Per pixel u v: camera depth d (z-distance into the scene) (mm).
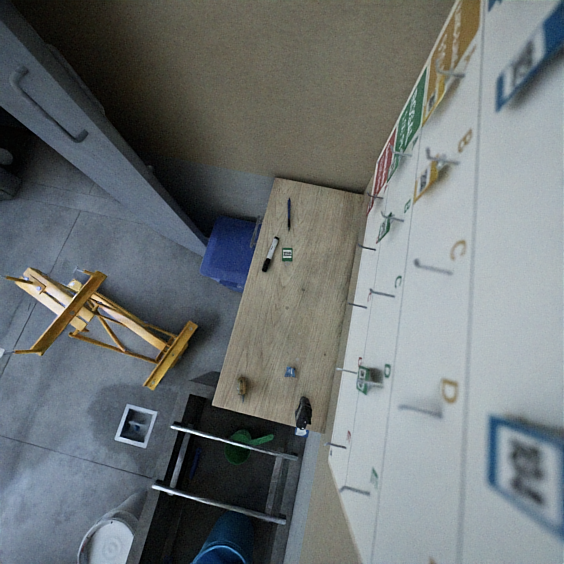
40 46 454
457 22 359
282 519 914
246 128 768
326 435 681
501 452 129
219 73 618
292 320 790
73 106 563
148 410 1590
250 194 1137
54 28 605
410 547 211
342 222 875
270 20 490
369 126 665
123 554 1214
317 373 751
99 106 664
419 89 470
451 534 172
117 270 1822
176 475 955
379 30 467
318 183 948
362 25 465
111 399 1606
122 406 1596
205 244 1368
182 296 1773
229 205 1289
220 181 1089
